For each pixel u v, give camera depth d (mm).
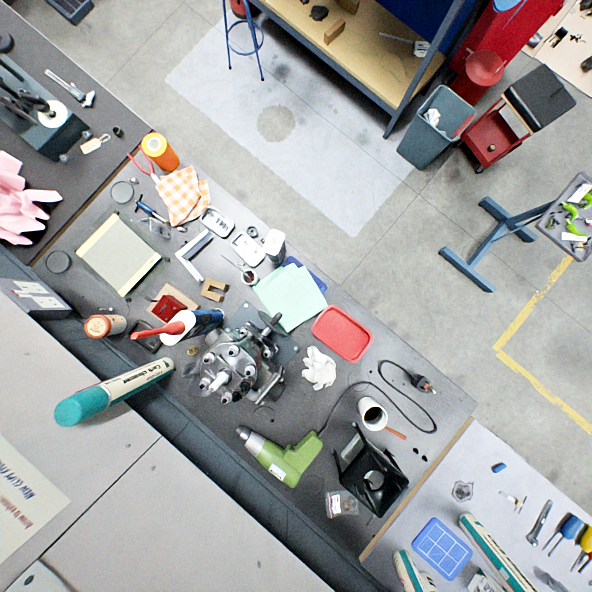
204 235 530
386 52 1317
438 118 1365
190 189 559
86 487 289
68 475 286
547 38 1543
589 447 1419
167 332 355
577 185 987
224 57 1545
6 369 335
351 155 1512
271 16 1377
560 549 533
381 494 452
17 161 561
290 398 549
